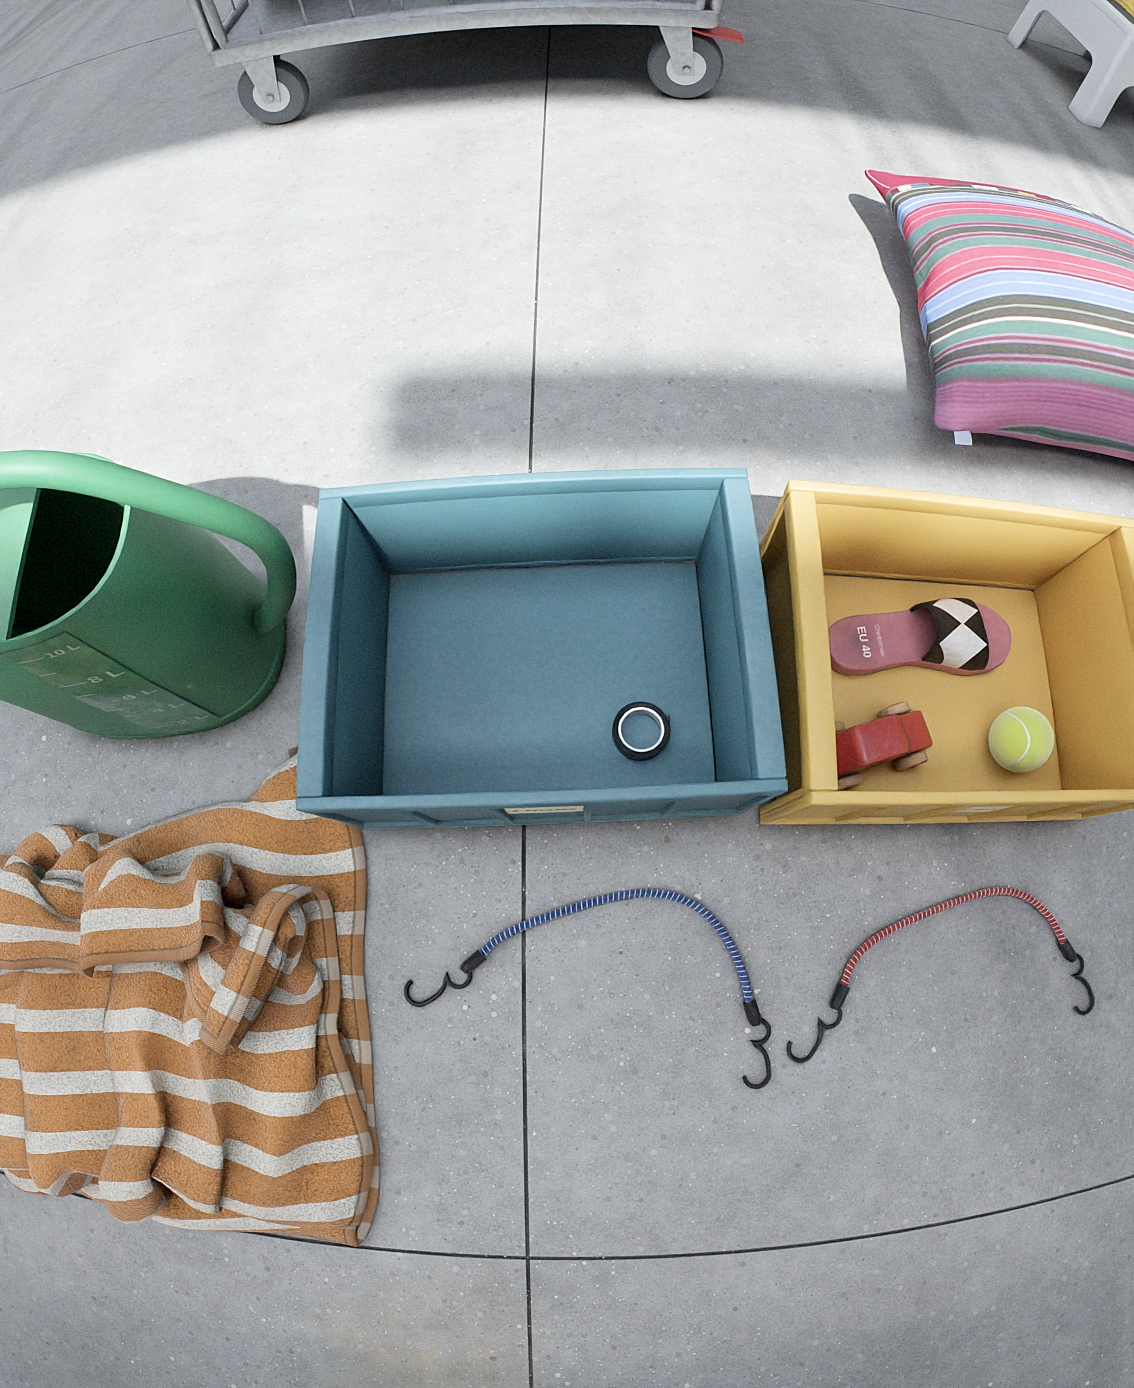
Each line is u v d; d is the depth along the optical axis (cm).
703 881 64.4
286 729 68.0
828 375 79.0
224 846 62.3
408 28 77.6
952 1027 60.5
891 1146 57.7
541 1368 52.2
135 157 94.7
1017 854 64.7
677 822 65.8
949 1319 52.5
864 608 69.7
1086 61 109.0
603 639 68.8
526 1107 59.4
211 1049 53.7
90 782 66.5
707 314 81.3
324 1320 53.0
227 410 78.1
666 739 64.8
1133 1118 57.1
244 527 45.8
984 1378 50.2
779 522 60.1
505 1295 54.3
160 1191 49.2
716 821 65.8
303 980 59.0
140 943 55.1
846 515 59.3
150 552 46.6
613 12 76.7
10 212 93.1
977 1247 54.5
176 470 76.0
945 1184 56.5
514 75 97.2
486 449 76.0
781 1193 56.8
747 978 61.3
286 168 91.1
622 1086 59.6
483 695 67.4
